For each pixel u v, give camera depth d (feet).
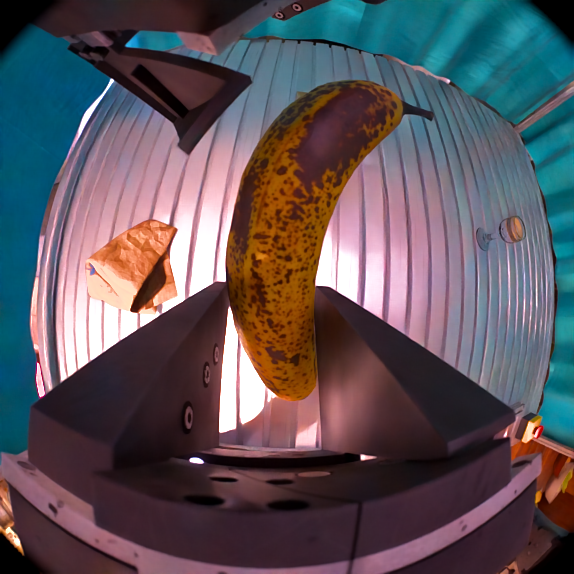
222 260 1.071
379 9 0.703
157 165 1.071
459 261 1.153
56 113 0.701
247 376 1.053
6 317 0.691
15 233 0.722
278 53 1.171
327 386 0.268
